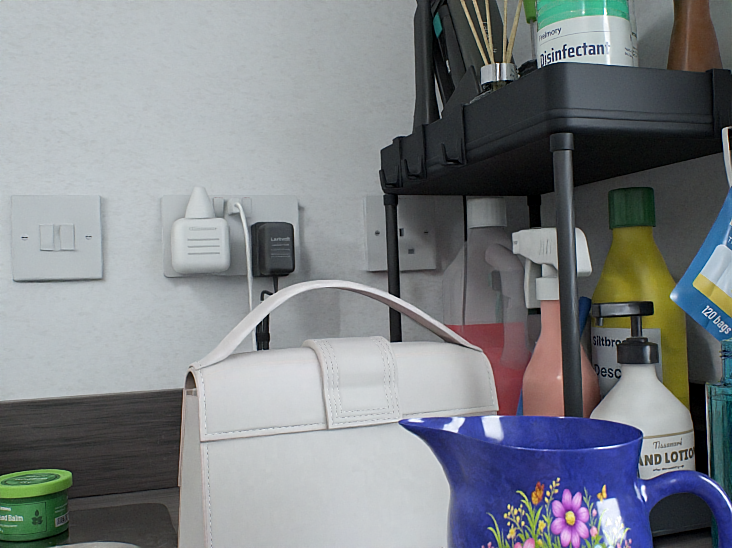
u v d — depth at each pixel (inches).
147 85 33.13
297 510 21.14
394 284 34.49
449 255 37.44
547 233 25.88
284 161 34.96
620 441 16.20
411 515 22.51
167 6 33.51
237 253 33.77
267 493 20.91
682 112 23.28
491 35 30.61
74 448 30.98
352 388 22.40
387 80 36.72
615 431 16.40
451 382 23.96
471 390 24.22
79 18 32.31
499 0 38.84
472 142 26.45
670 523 22.66
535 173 29.91
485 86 27.25
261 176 34.60
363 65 36.35
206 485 20.34
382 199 36.04
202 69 33.91
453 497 15.49
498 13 31.44
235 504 20.50
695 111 23.44
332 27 35.92
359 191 36.07
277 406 21.44
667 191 30.54
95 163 32.33
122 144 32.71
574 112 21.97
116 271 32.45
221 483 20.48
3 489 25.05
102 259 32.29
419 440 23.15
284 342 34.67
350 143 36.01
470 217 32.09
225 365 21.32
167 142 33.32
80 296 31.96
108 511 28.48
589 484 13.95
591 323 28.36
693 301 22.55
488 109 25.44
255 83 34.66
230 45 34.35
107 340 32.24
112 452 31.44
